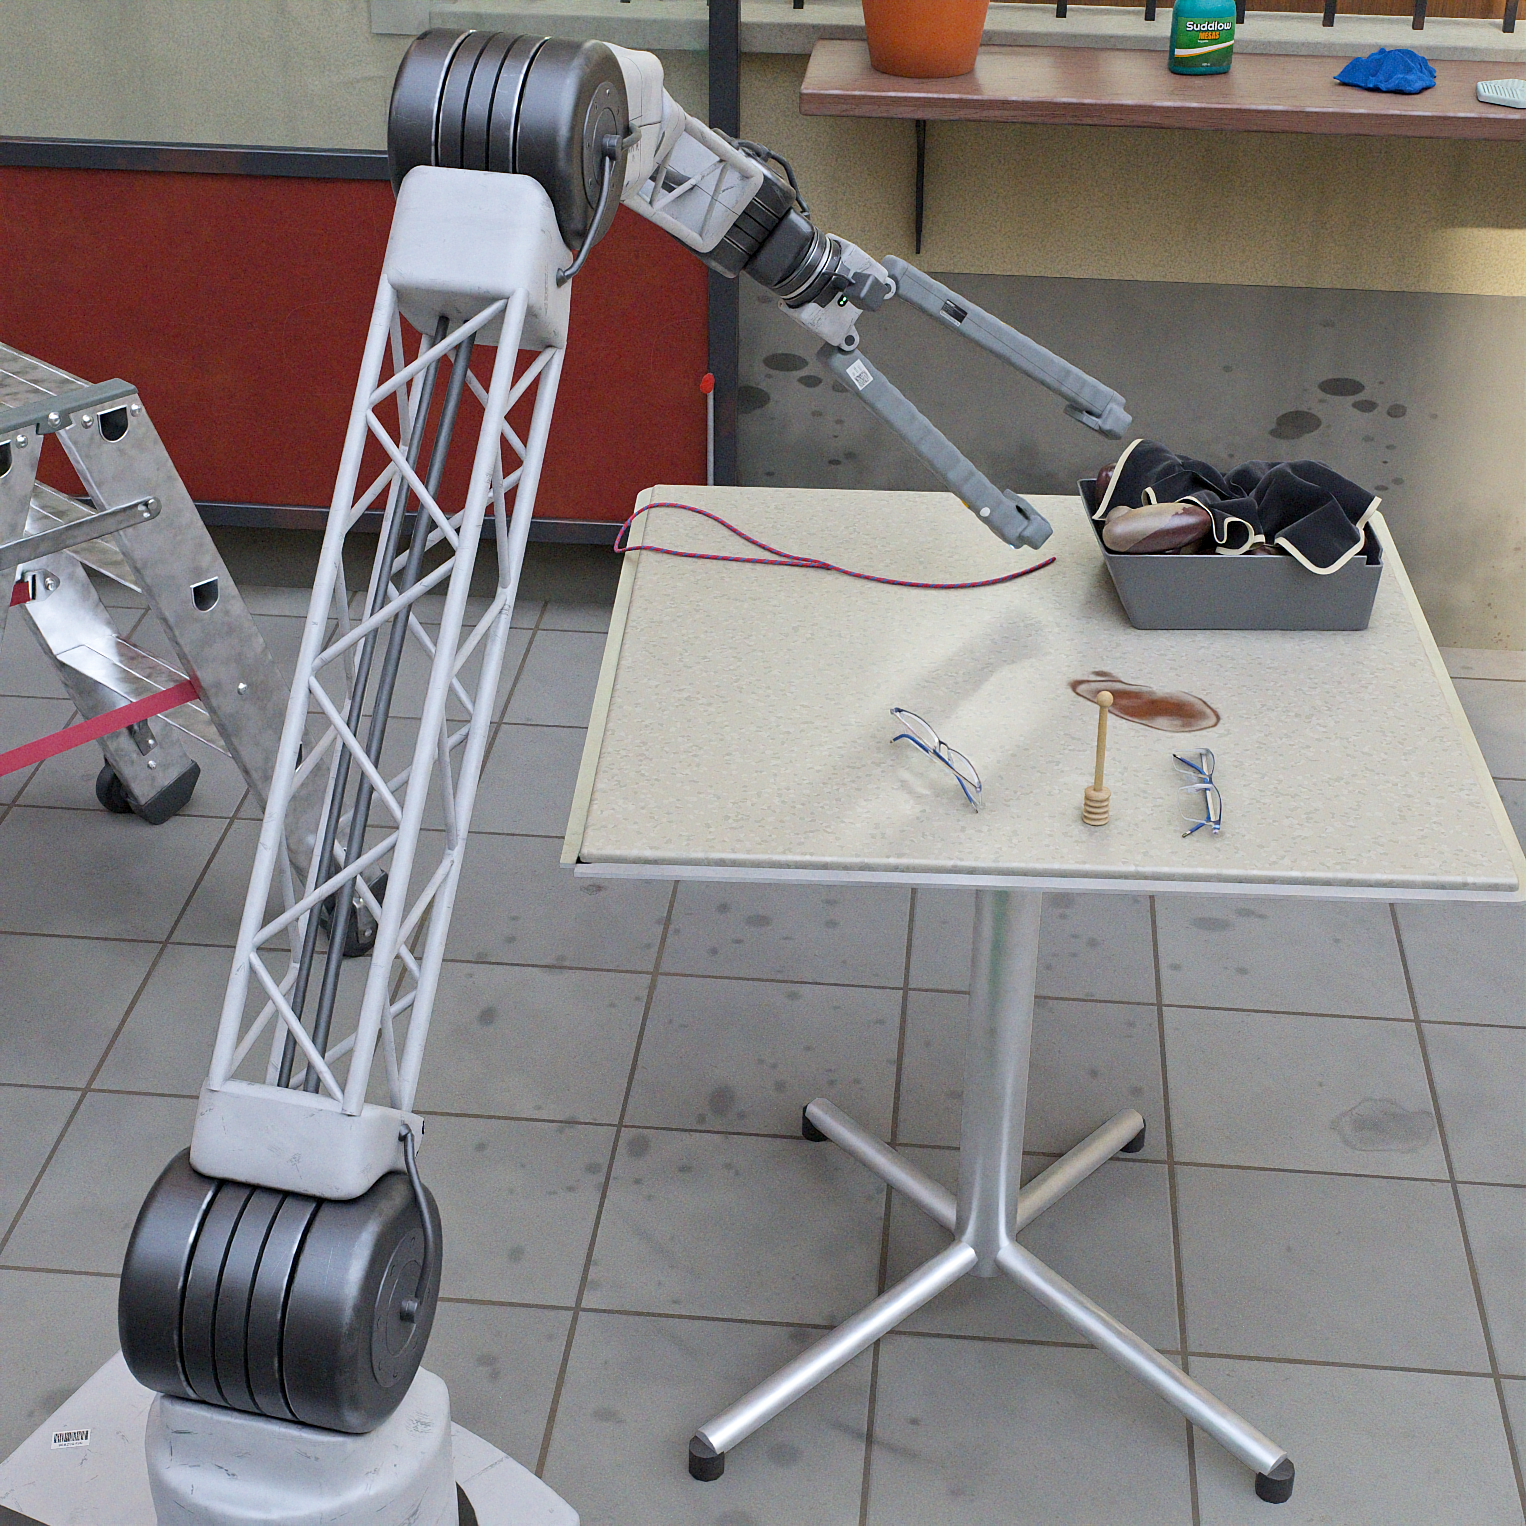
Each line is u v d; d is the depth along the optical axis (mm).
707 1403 2445
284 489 3839
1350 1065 2933
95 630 3186
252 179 3609
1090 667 2192
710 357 3657
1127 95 3229
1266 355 3671
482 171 1540
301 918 1558
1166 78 3304
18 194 3652
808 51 3482
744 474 3837
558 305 1574
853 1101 2862
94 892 3222
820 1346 2417
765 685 2156
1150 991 3058
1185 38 3293
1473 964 3117
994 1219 2481
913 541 2414
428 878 3260
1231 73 3330
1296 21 3503
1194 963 3112
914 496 2507
